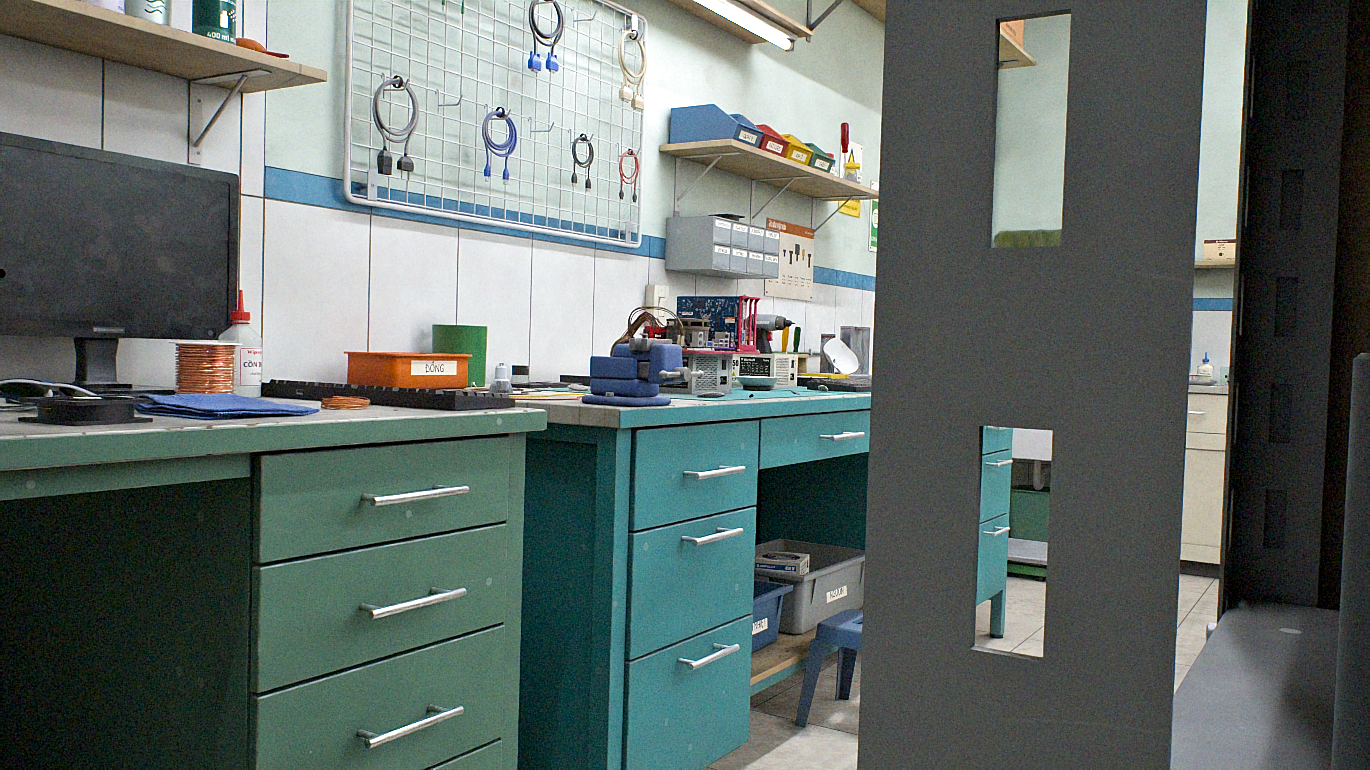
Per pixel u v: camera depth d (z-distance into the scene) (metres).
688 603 1.935
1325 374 0.501
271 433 1.226
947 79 0.136
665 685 1.884
